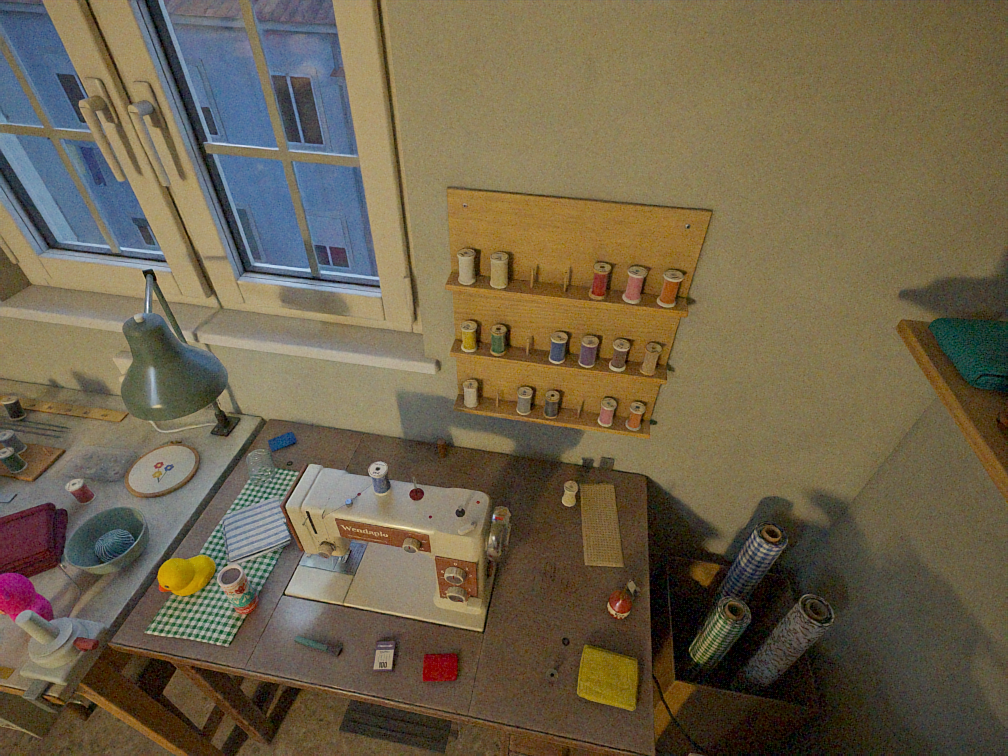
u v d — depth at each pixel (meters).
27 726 1.408
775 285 0.852
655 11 0.645
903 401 0.957
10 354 1.341
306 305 1.128
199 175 0.977
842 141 0.701
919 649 0.900
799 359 0.937
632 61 0.683
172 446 1.240
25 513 1.043
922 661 0.890
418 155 0.814
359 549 1.057
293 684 0.890
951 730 0.815
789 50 0.647
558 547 1.072
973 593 0.805
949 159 0.694
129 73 0.865
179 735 1.195
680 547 1.385
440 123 0.776
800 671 1.190
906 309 0.840
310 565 1.030
